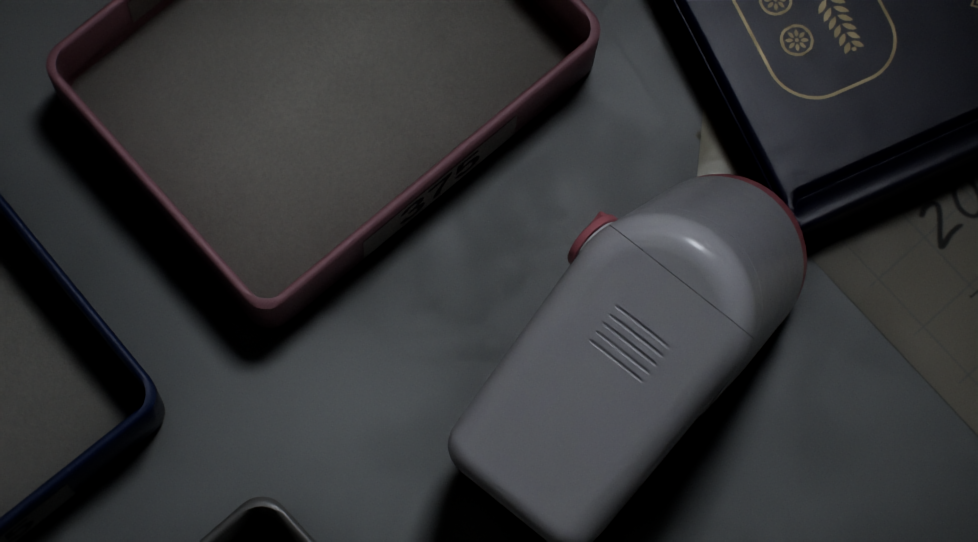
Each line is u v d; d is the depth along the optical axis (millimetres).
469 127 733
